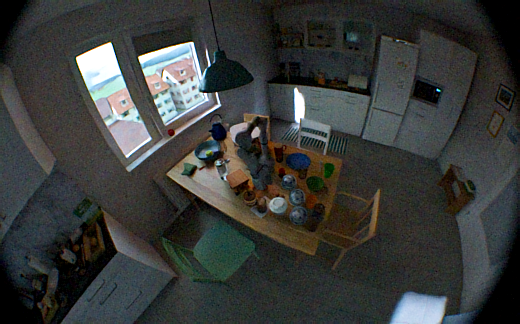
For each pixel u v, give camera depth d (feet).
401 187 5.188
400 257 3.149
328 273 3.619
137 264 2.619
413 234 3.513
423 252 2.840
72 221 2.224
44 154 1.342
